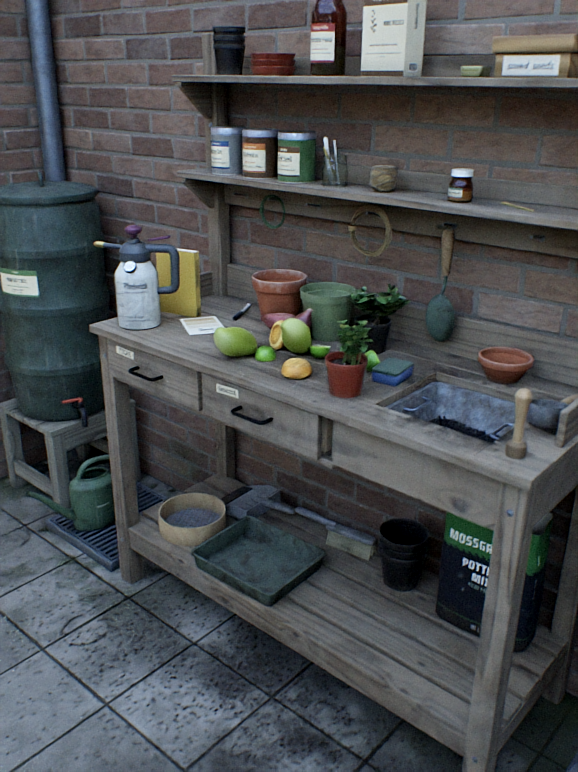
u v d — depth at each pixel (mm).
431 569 2214
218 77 1977
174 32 2289
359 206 1969
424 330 1947
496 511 1410
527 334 1758
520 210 1581
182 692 2008
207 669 2086
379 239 2006
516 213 1546
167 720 1921
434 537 2173
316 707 1965
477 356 1864
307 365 1747
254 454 2605
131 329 2067
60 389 2672
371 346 1892
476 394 1720
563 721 1925
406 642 1885
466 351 1881
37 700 1979
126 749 1837
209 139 2231
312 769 1789
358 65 1858
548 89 1607
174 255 2018
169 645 2175
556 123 1614
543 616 1998
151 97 2434
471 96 1723
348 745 1855
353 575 2136
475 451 1414
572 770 1544
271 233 2255
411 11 1620
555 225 1495
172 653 2145
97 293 2653
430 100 1791
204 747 1845
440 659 1830
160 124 2446
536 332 1784
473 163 1768
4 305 2587
